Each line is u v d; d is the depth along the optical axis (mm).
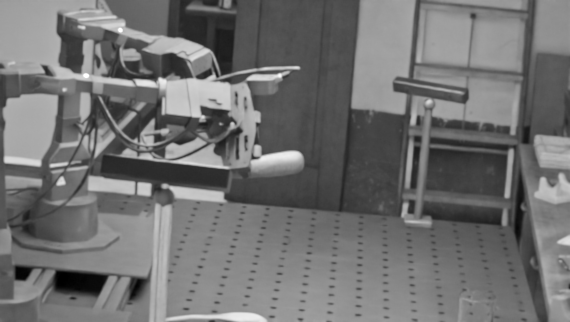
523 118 6372
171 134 2742
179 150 7658
